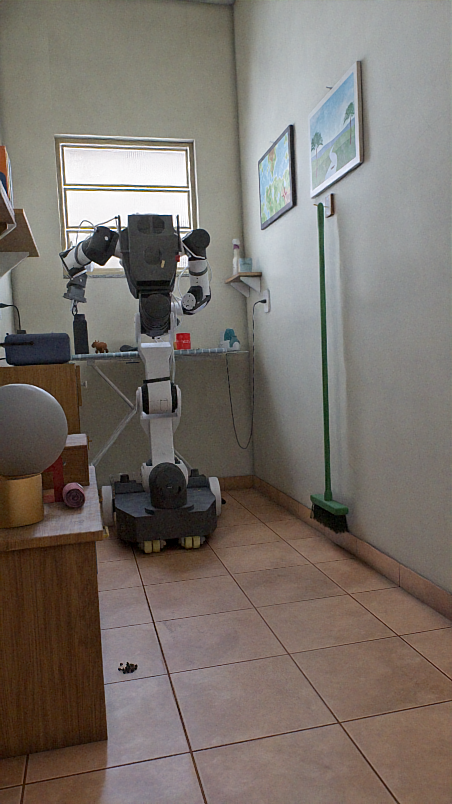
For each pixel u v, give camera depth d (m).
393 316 1.966
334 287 2.401
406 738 1.217
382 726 1.261
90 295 3.452
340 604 1.897
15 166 3.319
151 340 3.548
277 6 2.824
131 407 3.291
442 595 1.774
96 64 3.387
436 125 1.672
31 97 3.318
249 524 2.888
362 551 2.282
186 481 2.664
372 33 1.982
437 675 1.450
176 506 2.485
